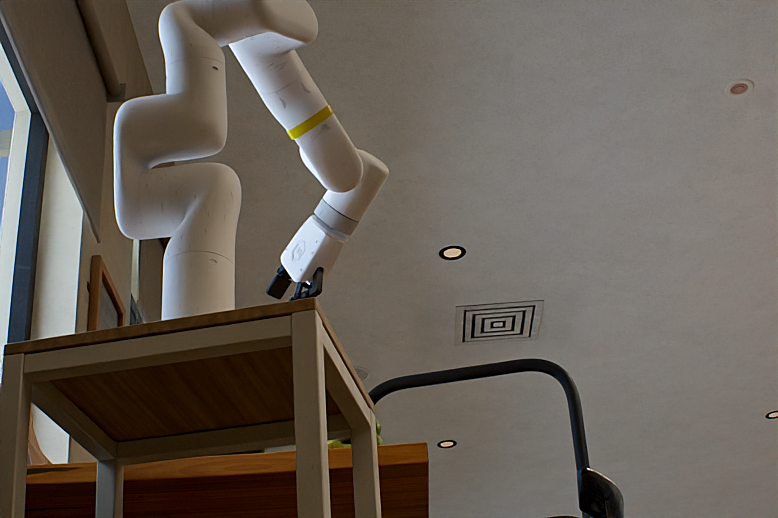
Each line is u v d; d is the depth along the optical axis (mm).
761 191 5444
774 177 5348
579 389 7244
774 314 6551
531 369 2719
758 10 4352
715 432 8046
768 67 4652
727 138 5065
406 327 6398
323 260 2079
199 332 1389
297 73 1921
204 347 1378
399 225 5523
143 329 1404
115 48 3931
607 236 5714
